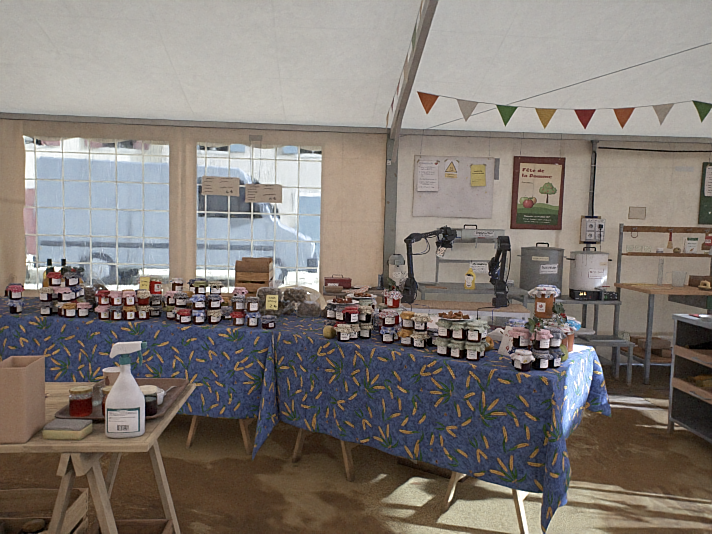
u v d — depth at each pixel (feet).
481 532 8.470
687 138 18.588
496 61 14.559
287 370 10.300
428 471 10.422
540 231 18.768
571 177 18.683
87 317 11.460
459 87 15.778
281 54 14.272
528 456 7.898
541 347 8.044
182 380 6.961
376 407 9.295
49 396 6.446
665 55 14.277
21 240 17.764
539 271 17.132
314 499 9.322
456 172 18.373
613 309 19.111
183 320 10.870
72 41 13.869
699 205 18.925
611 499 9.634
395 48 14.105
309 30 13.384
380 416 9.248
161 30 13.404
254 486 9.725
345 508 9.057
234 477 10.046
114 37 13.656
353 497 9.422
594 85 15.588
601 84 15.532
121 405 5.233
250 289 16.523
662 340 17.463
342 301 10.118
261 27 13.260
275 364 10.499
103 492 5.373
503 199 18.609
